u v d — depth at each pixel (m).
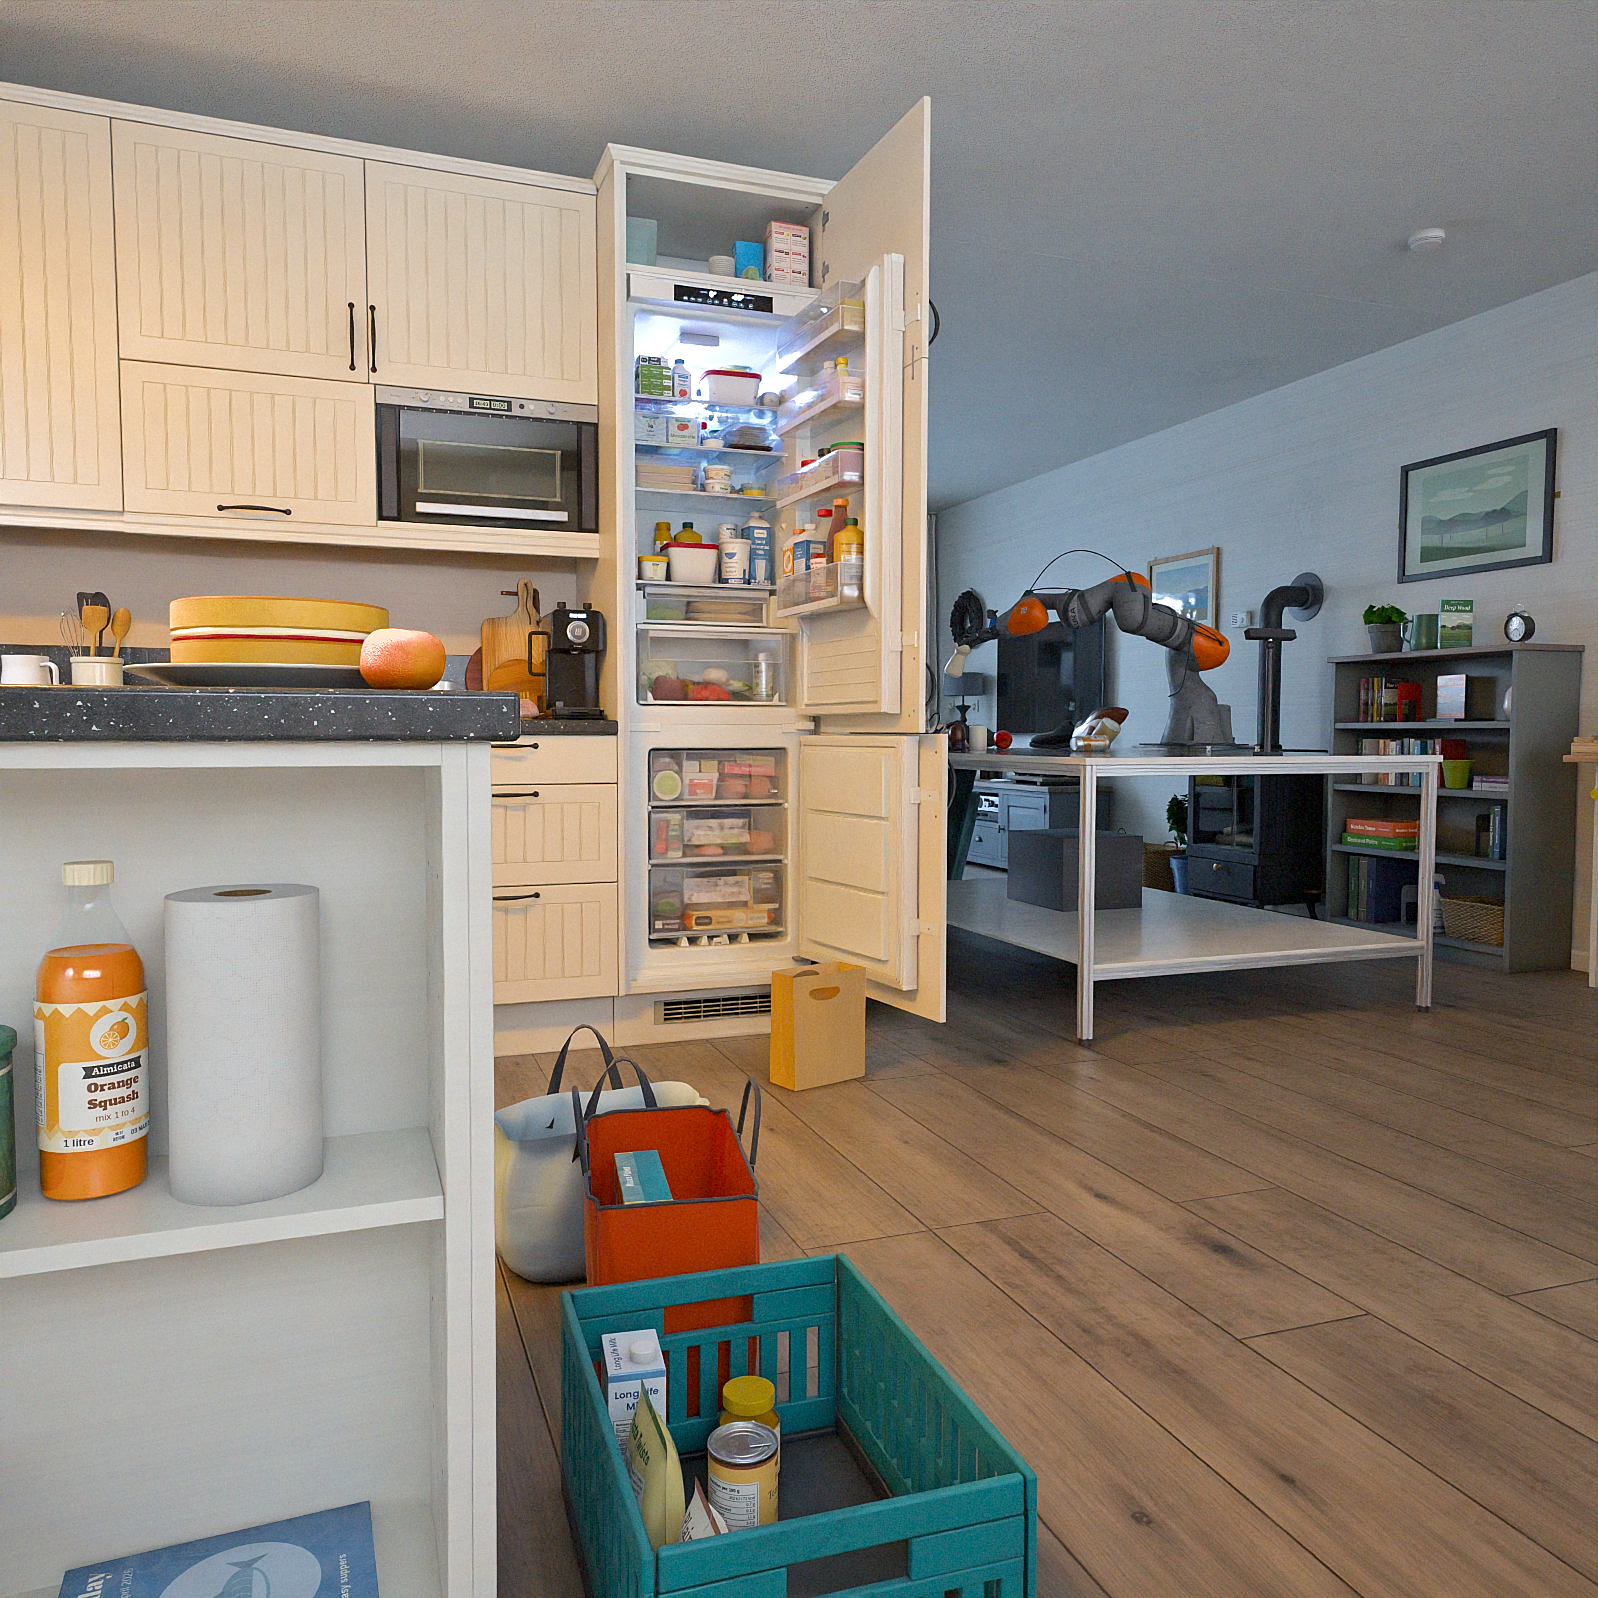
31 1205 0.932
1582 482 4.558
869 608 3.072
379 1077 1.099
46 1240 0.869
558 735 3.271
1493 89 3.237
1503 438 4.857
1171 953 3.625
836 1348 1.530
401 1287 1.115
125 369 3.083
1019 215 3.996
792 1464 1.463
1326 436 5.709
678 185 3.358
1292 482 5.913
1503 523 4.851
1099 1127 2.740
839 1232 2.163
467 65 3.112
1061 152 3.566
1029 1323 1.835
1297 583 5.879
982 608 8.746
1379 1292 1.945
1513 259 4.390
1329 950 3.729
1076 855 4.457
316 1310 1.091
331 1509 1.097
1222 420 6.369
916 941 3.119
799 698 3.522
